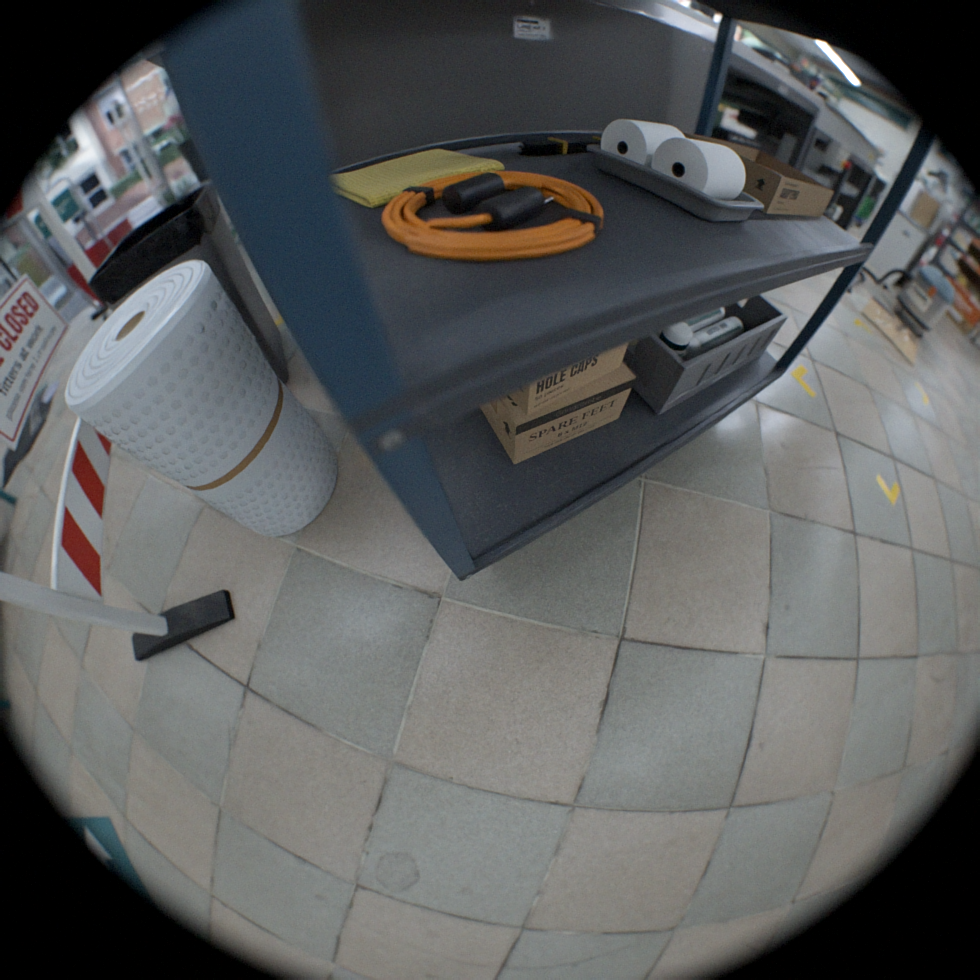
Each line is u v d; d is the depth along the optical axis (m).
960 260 1.104
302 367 0.887
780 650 0.525
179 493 0.716
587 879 0.345
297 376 0.872
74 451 0.397
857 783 0.330
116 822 0.260
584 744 0.485
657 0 0.207
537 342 0.150
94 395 0.222
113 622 0.370
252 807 0.392
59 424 0.905
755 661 0.523
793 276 0.231
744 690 0.499
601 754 0.473
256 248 0.061
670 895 0.299
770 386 0.834
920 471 0.692
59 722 0.353
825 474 0.701
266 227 0.058
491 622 0.592
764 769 0.412
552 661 0.557
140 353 0.242
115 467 0.764
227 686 0.513
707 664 0.533
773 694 0.485
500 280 0.189
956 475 0.673
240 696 0.507
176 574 0.617
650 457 0.523
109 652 0.502
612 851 0.373
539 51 0.298
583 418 0.512
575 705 0.519
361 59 0.233
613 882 0.336
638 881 0.330
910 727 0.350
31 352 0.283
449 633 0.584
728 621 0.566
